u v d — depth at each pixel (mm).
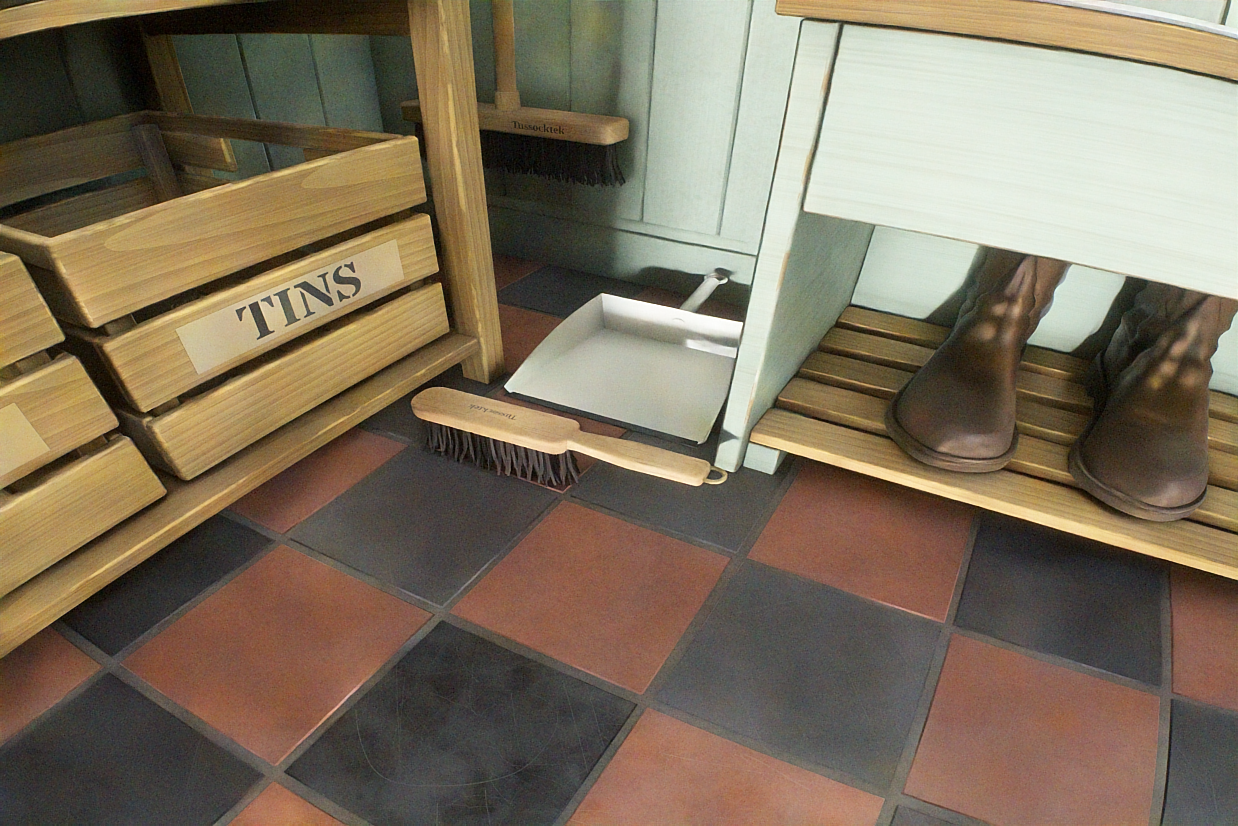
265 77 804
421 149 900
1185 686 446
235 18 566
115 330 403
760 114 757
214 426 486
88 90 634
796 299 550
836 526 583
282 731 407
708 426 697
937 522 590
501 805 376
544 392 741
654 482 623
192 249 416
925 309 805
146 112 661
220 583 507
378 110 982
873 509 602
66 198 634
